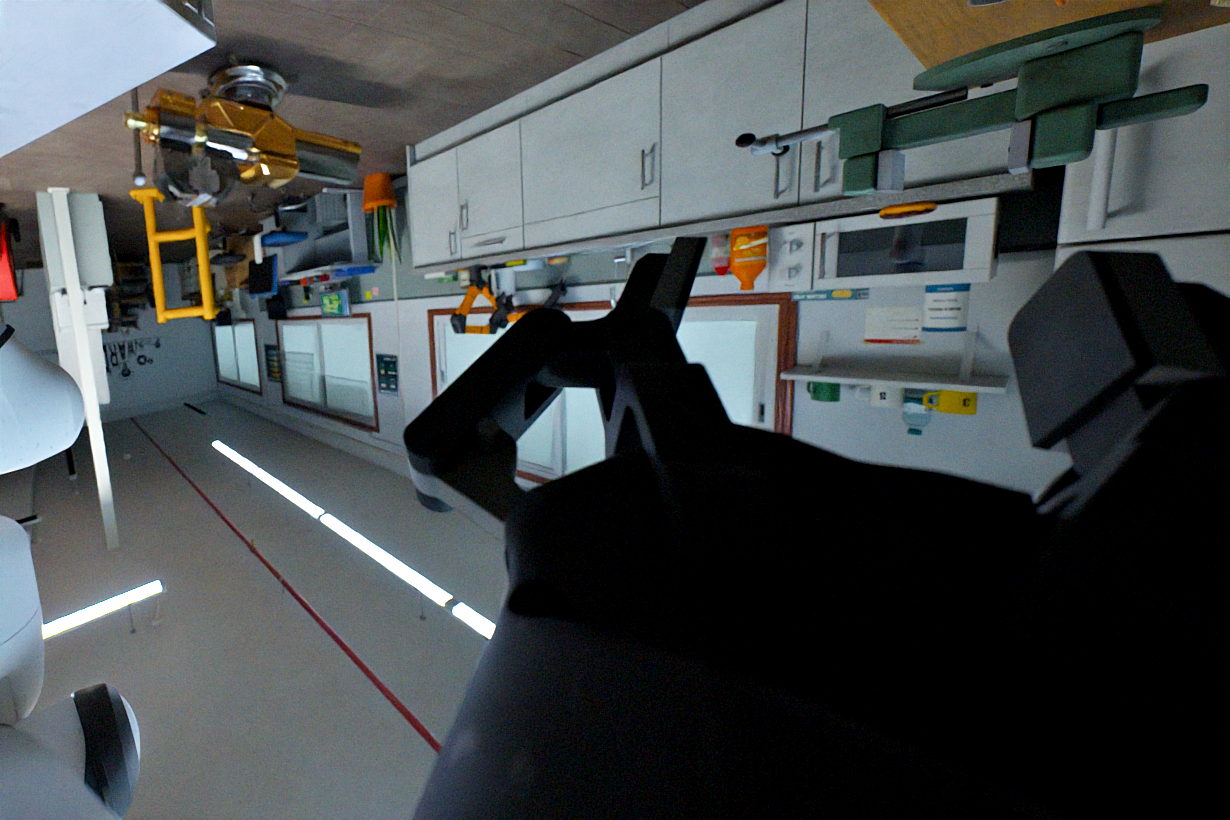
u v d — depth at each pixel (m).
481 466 0.097
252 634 2.456
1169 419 0.060
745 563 0.058
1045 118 0.514
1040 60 0.519
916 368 1.686
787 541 0.058
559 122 2.157
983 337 1.556
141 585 3.010
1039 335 0.086
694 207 1.765
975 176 1.235
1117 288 0.075
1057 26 0.490
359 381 4.675
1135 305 0.072
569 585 0.070
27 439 0.398
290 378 6.080
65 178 2.981
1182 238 1.013
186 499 4.333
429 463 0.096
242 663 2.262
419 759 1.712
